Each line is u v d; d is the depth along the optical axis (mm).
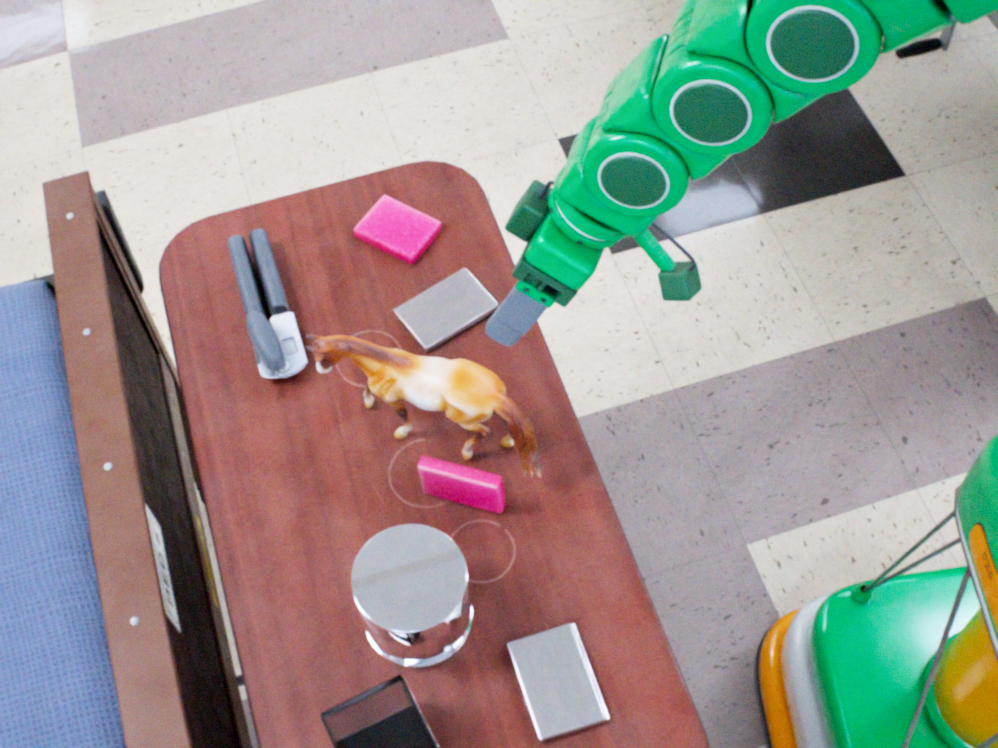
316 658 1098
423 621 1016
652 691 1075
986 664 1331
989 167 2335
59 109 2480
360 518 1173
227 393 1251
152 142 2420
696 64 734
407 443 1215
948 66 2485
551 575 1137
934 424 2034
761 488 1979
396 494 1186
